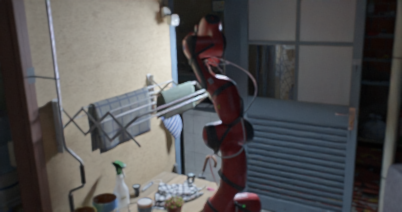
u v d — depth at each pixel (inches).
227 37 138.58
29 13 66.85
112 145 75.14
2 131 98.07
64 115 75.58
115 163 85.40
